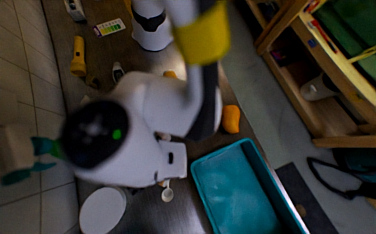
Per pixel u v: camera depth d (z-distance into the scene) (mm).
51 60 527
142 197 442
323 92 1389
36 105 396
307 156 1468
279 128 1533
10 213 281
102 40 601
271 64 1715
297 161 1442
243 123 551
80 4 624
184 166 262
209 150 506
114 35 615
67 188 403
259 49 1764
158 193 449
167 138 464
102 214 334
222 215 446
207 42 117
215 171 482
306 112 1511
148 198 443
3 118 310
